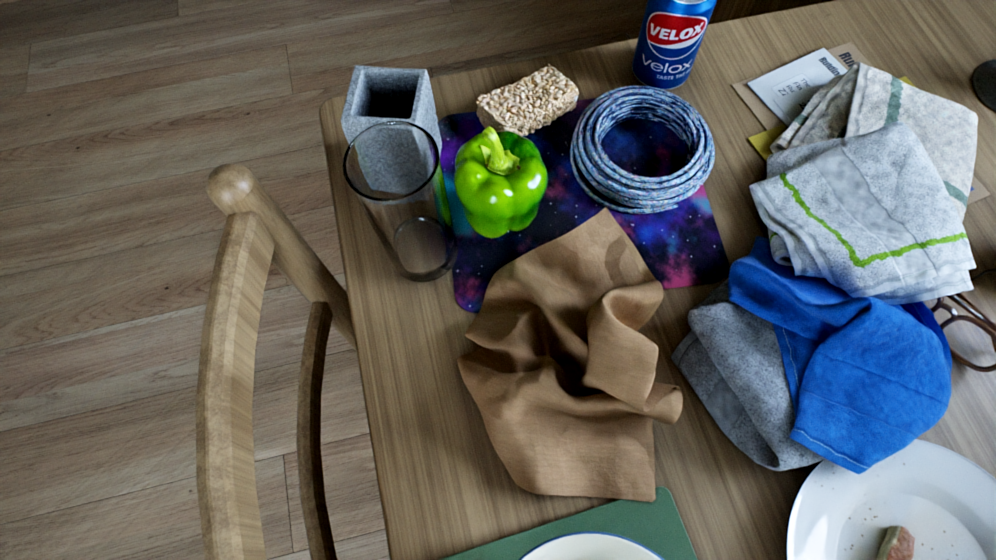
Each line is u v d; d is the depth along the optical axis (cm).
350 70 168.4
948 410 52.4
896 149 55.1
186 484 122.3
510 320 52.6
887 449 47.0
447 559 47.3
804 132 62.5
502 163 52.0
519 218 54.4
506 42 172.4
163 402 129.4
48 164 155.7
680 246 59.1
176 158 156.2
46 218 148.8
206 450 40.8
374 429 52.1
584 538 41.8
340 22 176.1
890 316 46.8
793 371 50.5
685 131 62.4
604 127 62.8
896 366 49.2
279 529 118.7
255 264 49.7
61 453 125.0
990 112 66.1
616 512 48.7
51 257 144.3
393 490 50.0
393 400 53.1
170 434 126.5
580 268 56.3
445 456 51.1
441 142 63.5
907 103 61.1
